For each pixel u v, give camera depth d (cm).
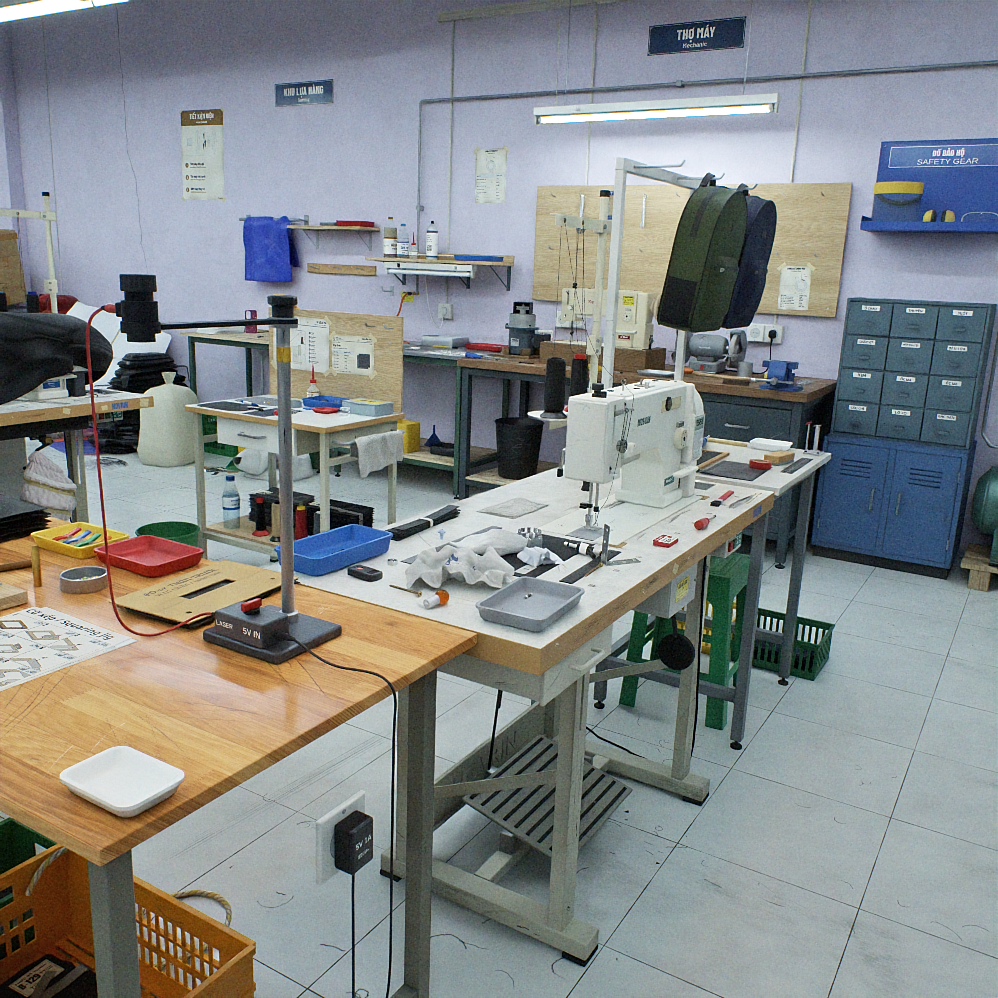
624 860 206.4
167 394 563.4
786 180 450.0
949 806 233.0
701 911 190.9
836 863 208.4
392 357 349.1
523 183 523.1
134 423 604.1
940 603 381.0
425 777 135.9
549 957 176.5
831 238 441.0
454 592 149.6
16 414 298.8
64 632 127.6
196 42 630.2
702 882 200.0
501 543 168.4
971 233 413.4
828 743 262.2
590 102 491.9
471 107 531.2
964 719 280.0
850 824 223.6
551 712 246.9
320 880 108.8
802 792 236.7
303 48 584.8
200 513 359.6
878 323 410.9
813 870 205.6
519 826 201.7
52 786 91.1
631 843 212.7
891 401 414.1
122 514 462.8
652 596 180.0
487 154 531.4
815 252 445.9
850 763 251.8
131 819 86.3
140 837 85.5
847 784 241.3
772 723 272.7
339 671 119.2
